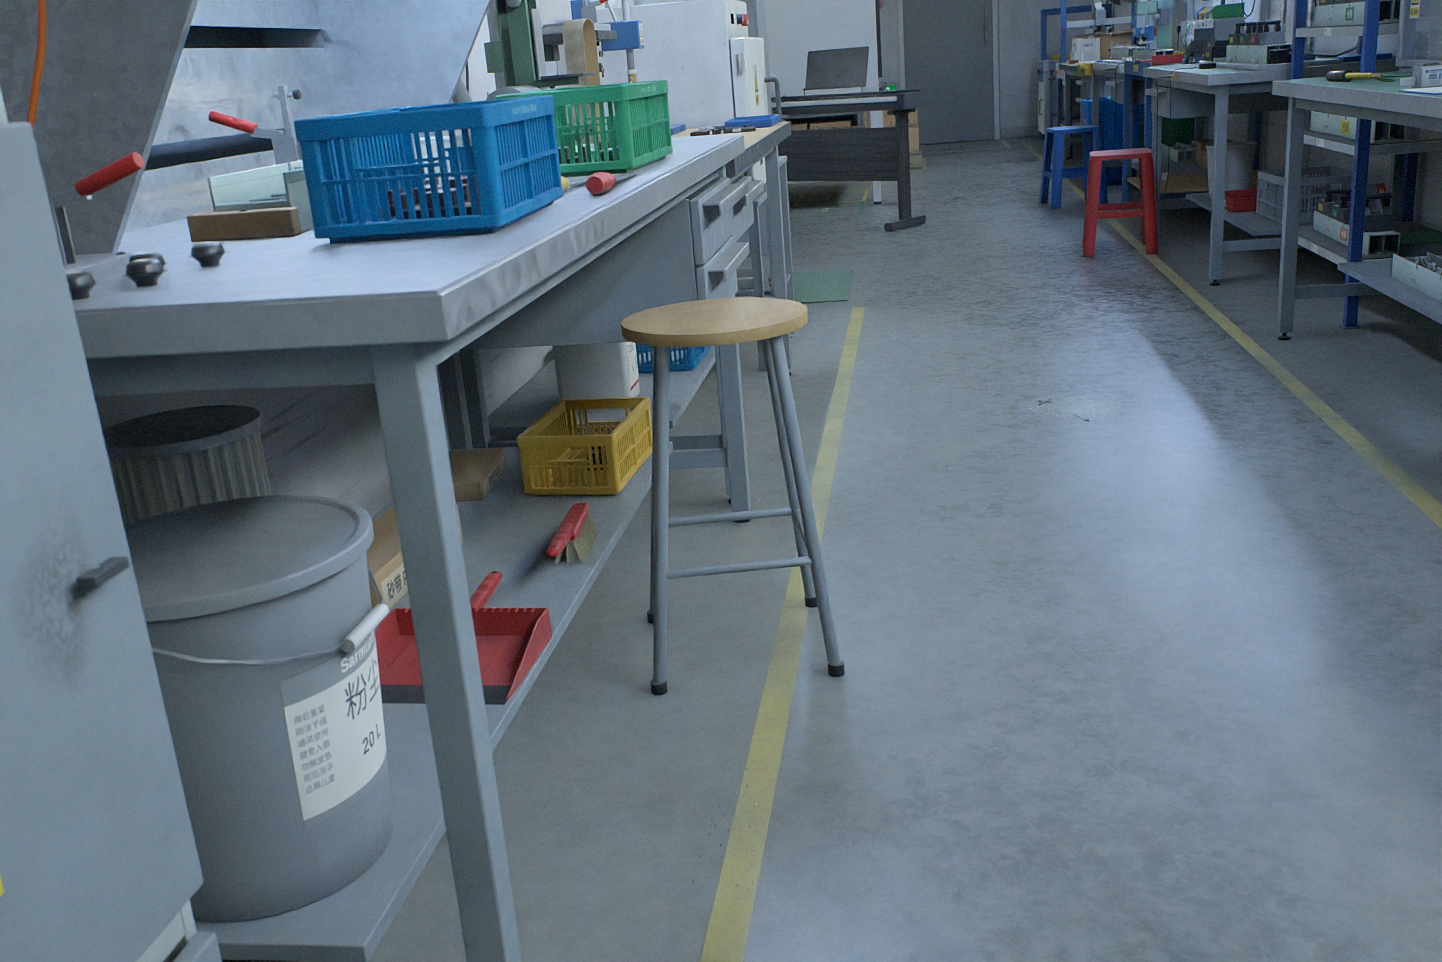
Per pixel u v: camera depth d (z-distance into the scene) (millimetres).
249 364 1091
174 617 1219
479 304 1091
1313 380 3764
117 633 941
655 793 1911
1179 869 1644
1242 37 5348
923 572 2628
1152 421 3503
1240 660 2163
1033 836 1735
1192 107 5921
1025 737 1980
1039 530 2800
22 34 1349
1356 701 2007
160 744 989
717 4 4090
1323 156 6094
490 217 1330
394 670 1898
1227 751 1899
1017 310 5059
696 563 2774
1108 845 1703
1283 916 1544
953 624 2383
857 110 7498
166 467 1620
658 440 2127
